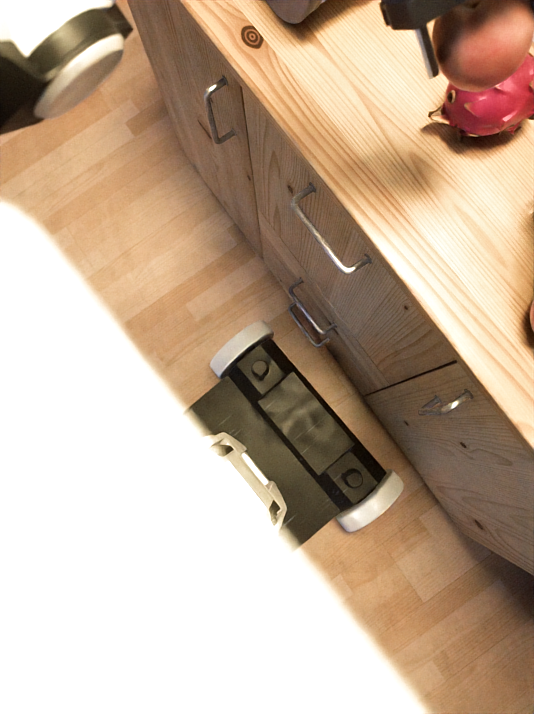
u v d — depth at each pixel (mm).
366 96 598
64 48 275
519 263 555
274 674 55
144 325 1471
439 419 807
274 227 1011
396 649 1294
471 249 561
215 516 64
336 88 602
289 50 614
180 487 64
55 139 1584
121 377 70
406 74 599
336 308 969
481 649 1281
